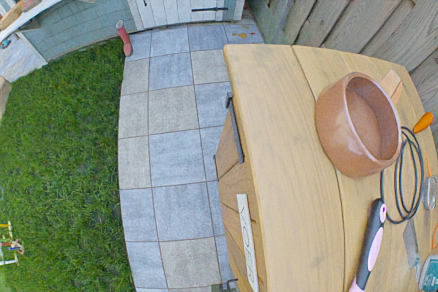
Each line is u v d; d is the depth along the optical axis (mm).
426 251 106
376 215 131
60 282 619
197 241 830
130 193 897
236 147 327
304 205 155
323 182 163
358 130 175
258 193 160
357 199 156
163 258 790
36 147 935
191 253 806
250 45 217
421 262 100
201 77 1139
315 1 647
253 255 248
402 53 284
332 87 168
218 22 1334
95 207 834
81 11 883
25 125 972
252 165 169
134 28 1203
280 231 147
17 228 719
